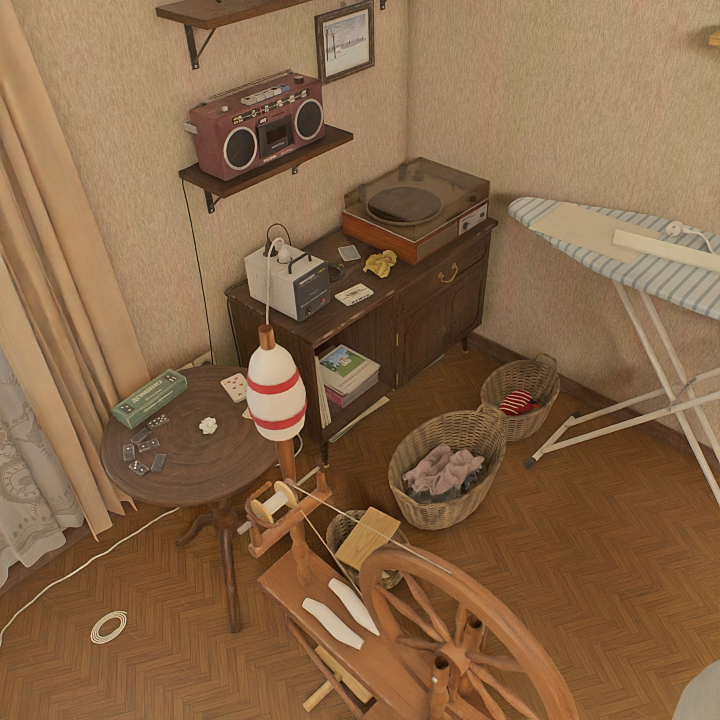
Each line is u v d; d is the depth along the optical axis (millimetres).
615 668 1782
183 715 1730
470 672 1217
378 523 2000
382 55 2242
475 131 2294
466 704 1341
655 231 1819
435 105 2356
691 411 2259
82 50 1528
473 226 2314
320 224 2377
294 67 1991
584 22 1864
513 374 2675
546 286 2416
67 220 1482
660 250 1711
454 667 1194
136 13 1582
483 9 2052
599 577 1984
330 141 1968
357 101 2248
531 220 1892
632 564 2013
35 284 1502
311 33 1984
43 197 1442
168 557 2087
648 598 1929
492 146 2276
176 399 1715
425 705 1401
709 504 2169
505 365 2463
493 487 2249
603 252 1748
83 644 1884
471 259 2388
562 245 1794
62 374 1725
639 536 2086
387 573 2010
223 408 1684
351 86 2197
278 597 1599
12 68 1281
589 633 1856
